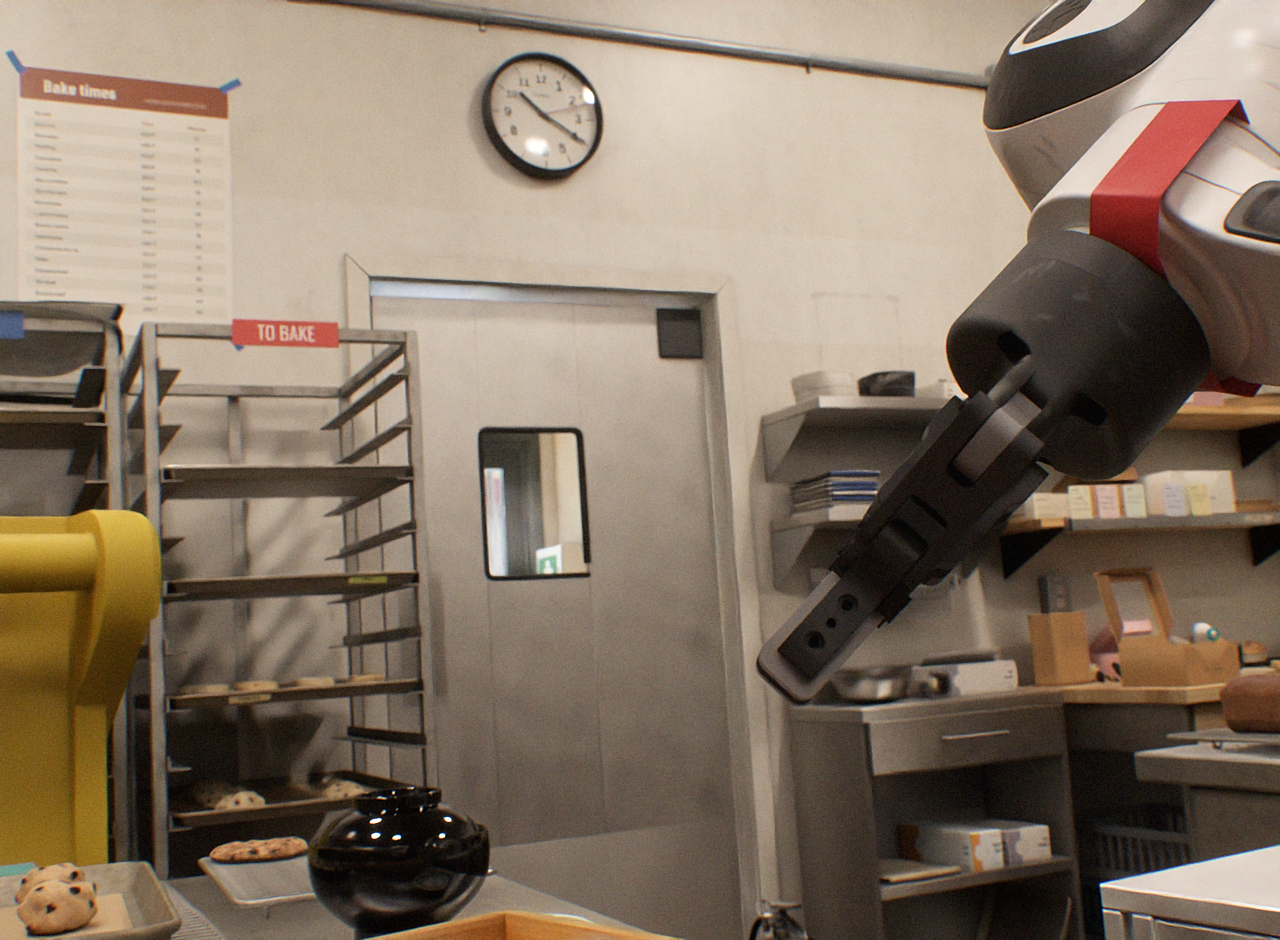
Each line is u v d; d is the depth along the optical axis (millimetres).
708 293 3848
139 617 1694
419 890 908
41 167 3176
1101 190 455
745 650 3739
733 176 3947
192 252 3290
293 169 3421
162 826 2469
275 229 3382
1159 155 450
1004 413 408
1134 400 442
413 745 2697
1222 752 1861
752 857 3691
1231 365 471
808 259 4014
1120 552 4347
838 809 3537
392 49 3572
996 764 3929
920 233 4194
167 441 2716
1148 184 443
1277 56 465
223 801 2576
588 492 3699
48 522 1774
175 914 871
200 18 3377
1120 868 3745
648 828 3637
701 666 3766
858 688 3583
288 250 3388
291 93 3446
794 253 3997
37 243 3150
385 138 3531
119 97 3269
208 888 1270
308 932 1029
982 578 4113
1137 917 904
